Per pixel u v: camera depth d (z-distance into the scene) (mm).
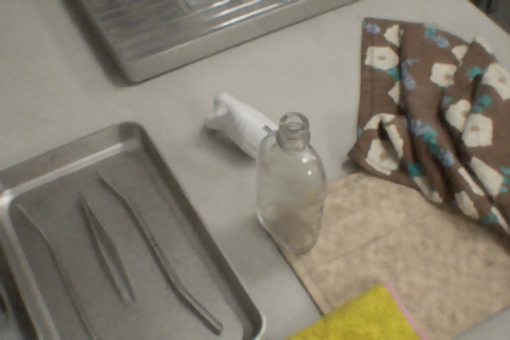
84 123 653
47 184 606
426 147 588
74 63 705
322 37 724
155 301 534
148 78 685
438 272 543
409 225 571
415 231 567
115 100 671
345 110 658
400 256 553
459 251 554
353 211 581
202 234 558
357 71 691
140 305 532
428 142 585
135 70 668
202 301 533
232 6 753
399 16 744
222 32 690
